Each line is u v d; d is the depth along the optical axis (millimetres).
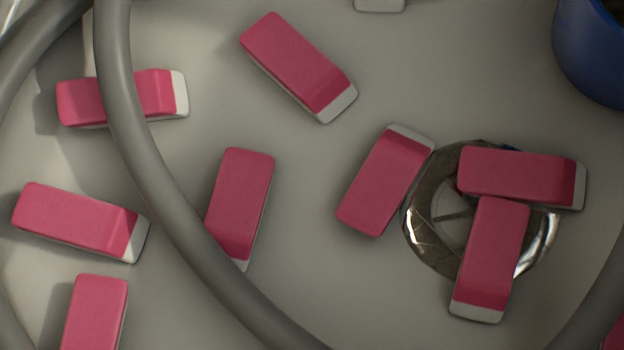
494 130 683
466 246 656
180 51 693
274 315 633
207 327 661
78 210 662
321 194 676
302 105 683
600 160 679
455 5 698
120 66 661
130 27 696
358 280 666
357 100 687
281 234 671
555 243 669
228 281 639
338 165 679
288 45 681
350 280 666
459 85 688
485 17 696
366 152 680
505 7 698
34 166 680
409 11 697
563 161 664
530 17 696
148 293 665
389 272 666
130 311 663
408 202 673
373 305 663
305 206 674
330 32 695
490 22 696
